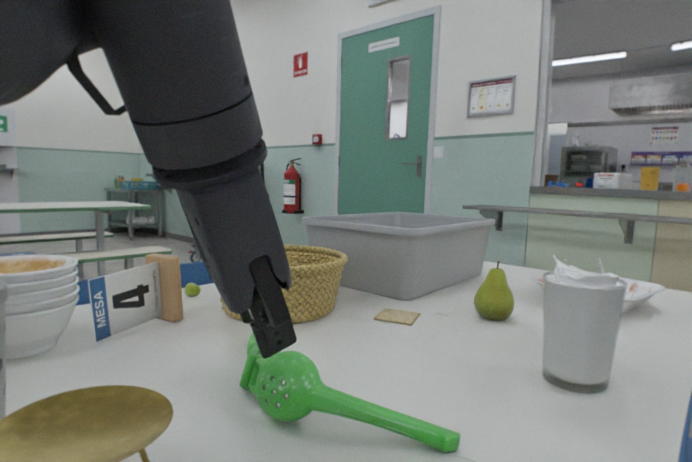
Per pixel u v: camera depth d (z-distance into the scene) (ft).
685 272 7.252
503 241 9.435
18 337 1.607
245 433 1.230
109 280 1.898
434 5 10.190
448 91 10.095
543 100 8.764
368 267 2.778
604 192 8.002
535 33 8.690
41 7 0.557
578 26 17.526
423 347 1.916
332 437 1.224
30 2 0.539
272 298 0.965
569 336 1.509
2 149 17.754
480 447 1.193
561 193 8.520
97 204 9.689
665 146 14.082
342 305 2.523
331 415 1.339
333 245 2.943
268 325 1.053
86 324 2.079
